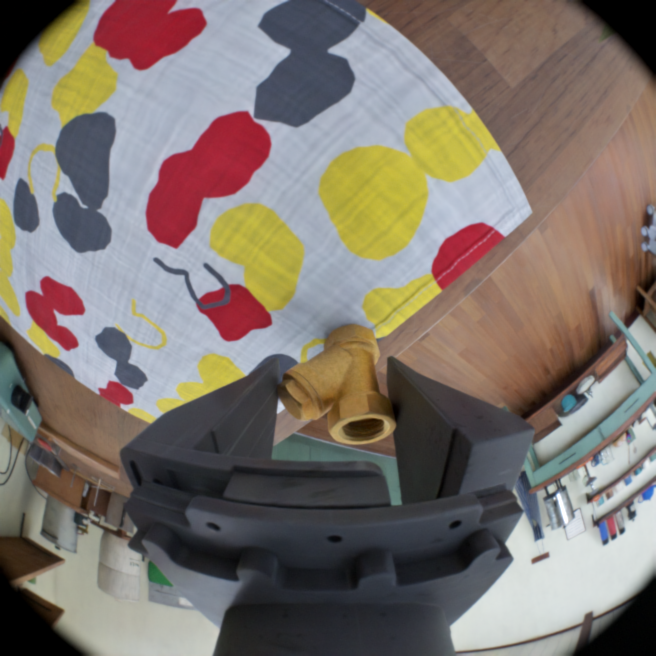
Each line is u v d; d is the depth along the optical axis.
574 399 1.552
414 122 0.076
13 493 0.257
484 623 1.033
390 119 0.076
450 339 1.439
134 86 0.052
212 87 0.062
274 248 0.110
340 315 0.134
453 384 1.733
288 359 0.153
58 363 0.151
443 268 0.119
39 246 0.085
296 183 0.092
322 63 0.061
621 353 1.319
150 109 0.062
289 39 0.053
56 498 0.416
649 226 0.821
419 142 0.082
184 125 0.071
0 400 0.105
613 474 1.061
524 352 1.587
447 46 0.052
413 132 0.079
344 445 2.220
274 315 0.132
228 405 0.073
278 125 0.077
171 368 0.155
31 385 0.180
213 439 0.059
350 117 0.076
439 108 0.071
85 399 0.187
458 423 0.059
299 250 0.111
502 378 1.762
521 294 1.251
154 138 0.071
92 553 0.703
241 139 0.079
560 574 0.876
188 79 0.058
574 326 1.463
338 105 0.073
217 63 0.056
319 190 0.095
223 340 0.141
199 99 0.065
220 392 0.082
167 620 0.659
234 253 0.109
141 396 0.176
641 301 1.331
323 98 0.071
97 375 0.160
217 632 0.778
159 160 0.078
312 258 0.114
